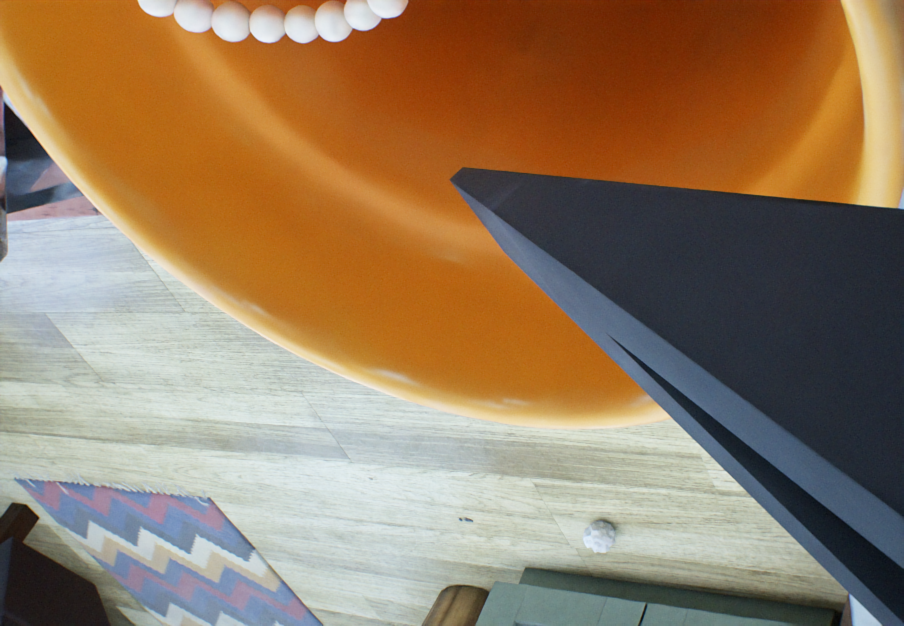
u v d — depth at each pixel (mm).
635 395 198
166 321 2078
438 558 2328
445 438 1991
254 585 2806
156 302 2044
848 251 67
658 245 77
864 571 78
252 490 2441
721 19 235
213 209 226
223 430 2296
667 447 1759
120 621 3445
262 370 2069
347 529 2396
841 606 1883
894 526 57
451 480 2085
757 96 210
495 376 217
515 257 101
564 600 2057
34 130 205
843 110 177
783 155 192
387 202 237
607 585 2104
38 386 2488
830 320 64
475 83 249
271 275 227
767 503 87
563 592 2069
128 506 2763
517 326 222
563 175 235
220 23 179
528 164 239
